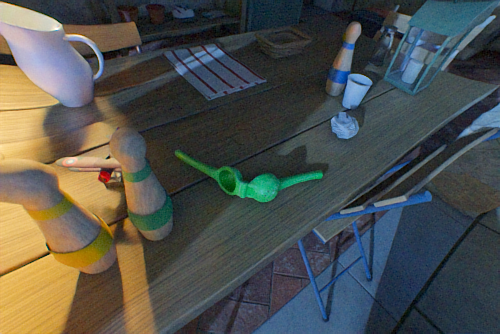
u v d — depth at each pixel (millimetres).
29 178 248
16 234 425
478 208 1466
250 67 915
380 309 1105
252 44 1059
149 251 424
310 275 1008
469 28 779
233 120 694
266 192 478
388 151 672
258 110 738
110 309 360
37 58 566
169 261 417
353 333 1030
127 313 358
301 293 1123
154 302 371
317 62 1005
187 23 2457
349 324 1051
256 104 758
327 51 1095
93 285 378
